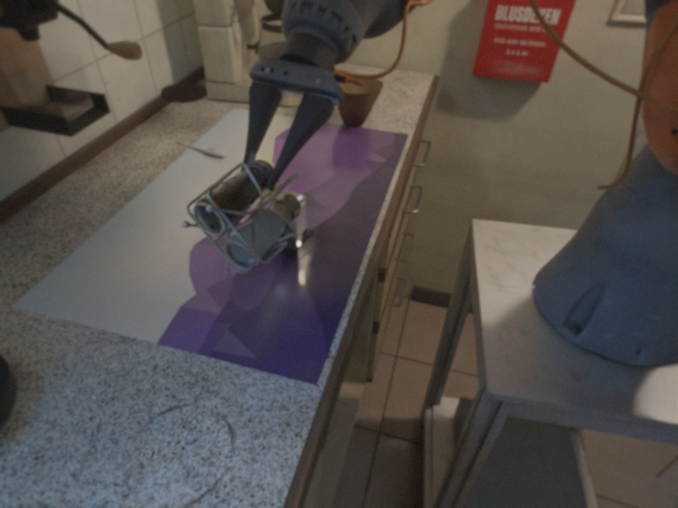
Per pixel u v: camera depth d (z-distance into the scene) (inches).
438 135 55.66
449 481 33.80
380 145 38.09
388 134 39.60
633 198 25.37
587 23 44.72
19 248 27.60
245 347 22.38
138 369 21.40
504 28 44.94
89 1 33.07
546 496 42.27
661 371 27.18
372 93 37.52
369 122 41.39
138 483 17.63
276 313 24.05
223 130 39.54
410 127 40.78
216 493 17.39
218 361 21.80
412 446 55.65
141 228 29.19
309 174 34.47
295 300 24.77
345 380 56.00
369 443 55.81
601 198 27.44
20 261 26.75
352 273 26.45
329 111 21.30
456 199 60.45
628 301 26.09
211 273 26.23
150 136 38.50
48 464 18.14
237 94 43.34
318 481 23.48
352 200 32.01
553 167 54.27
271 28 40.71
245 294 25.04
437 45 49.48
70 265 26.51
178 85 40.09
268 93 21.85
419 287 71.76
